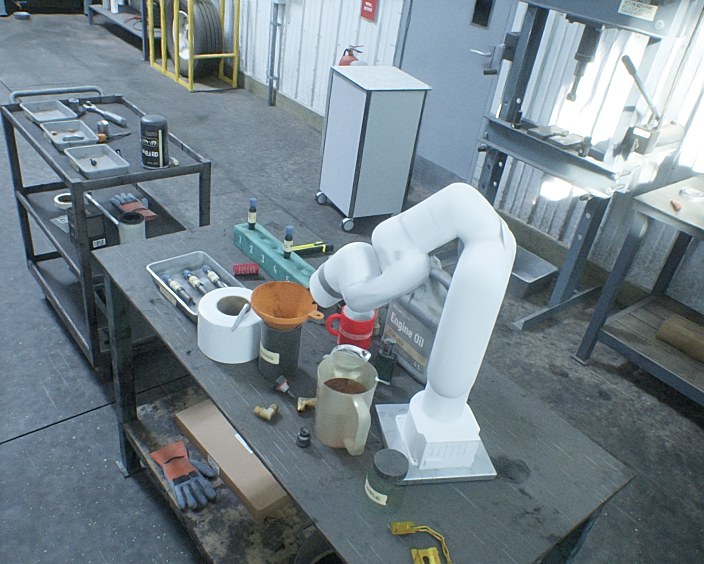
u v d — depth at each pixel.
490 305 0.925
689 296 3.247
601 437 2.599
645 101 2.766
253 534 1.743
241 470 1.860
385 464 1.075
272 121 5.318
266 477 1.850
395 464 1.077
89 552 1.889
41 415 2.309
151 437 1.984
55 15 7.445
